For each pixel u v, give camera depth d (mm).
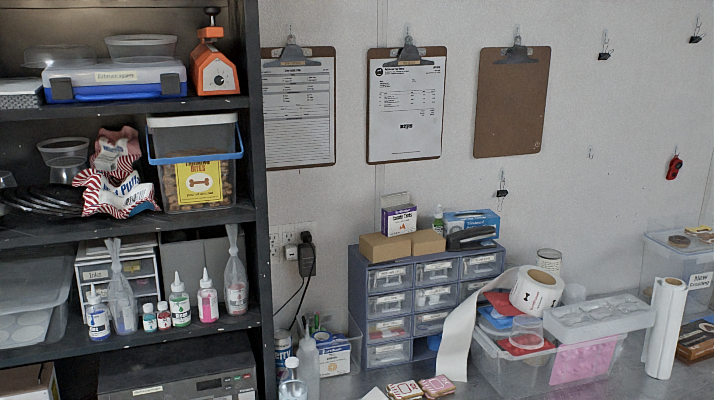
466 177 1851
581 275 2121
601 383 1669
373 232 1812
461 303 1681
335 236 1778
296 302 1808
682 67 1969
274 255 1731
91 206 1223
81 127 1446
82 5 1350
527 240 1999
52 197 1251
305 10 1547
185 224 1295
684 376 1701
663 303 1625
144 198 1269
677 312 1616
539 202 1965
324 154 1670
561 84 1850
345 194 1745
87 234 1239
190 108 1222
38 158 1439
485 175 1870
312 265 1694
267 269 1363
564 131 1908
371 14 1602
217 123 1275
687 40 1942
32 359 1286
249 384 1457
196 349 1505
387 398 1575
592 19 1811
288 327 1826
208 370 1426
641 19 1864
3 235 1211
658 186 2100
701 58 1981
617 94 1925
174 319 1378
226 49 1491
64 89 1168
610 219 2080
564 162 1945
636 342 1859
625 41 1871
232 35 1430
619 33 1855
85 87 1186
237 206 1371
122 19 1400
